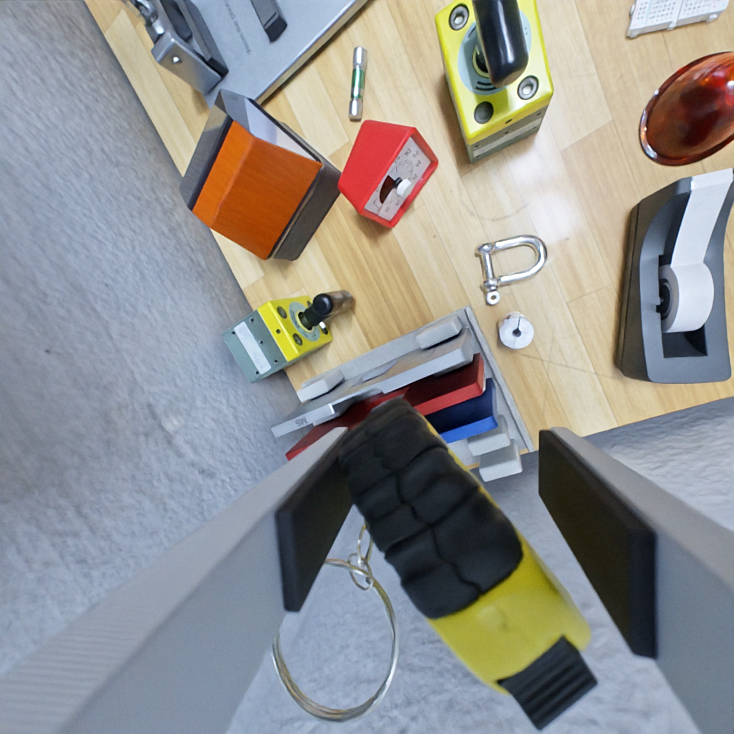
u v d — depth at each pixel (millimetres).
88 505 232
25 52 329
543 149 319
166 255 371
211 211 296
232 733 256
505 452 366
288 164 302
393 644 72
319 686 268
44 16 363
